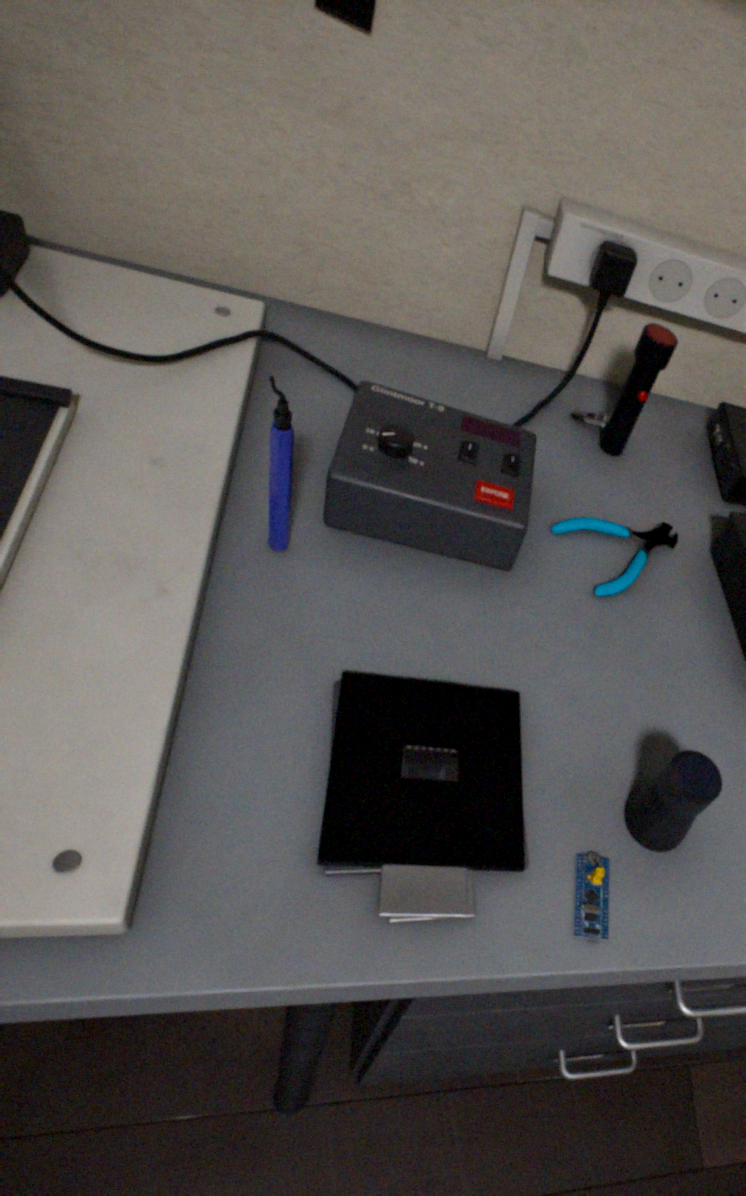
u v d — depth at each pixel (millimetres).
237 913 413
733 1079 1253
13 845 375
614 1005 787
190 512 522
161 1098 979
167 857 416
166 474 533
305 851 444
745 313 760
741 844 556
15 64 557
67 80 569
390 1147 1036
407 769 485
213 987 390
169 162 620
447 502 570
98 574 472
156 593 479
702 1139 1184
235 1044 1039
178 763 446
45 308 580
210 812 437
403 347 745
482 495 583
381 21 566
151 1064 995
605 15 580
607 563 675
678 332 808
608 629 630
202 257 683
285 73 583
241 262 691
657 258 702
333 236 684
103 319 594
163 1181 935
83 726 418
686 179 684
